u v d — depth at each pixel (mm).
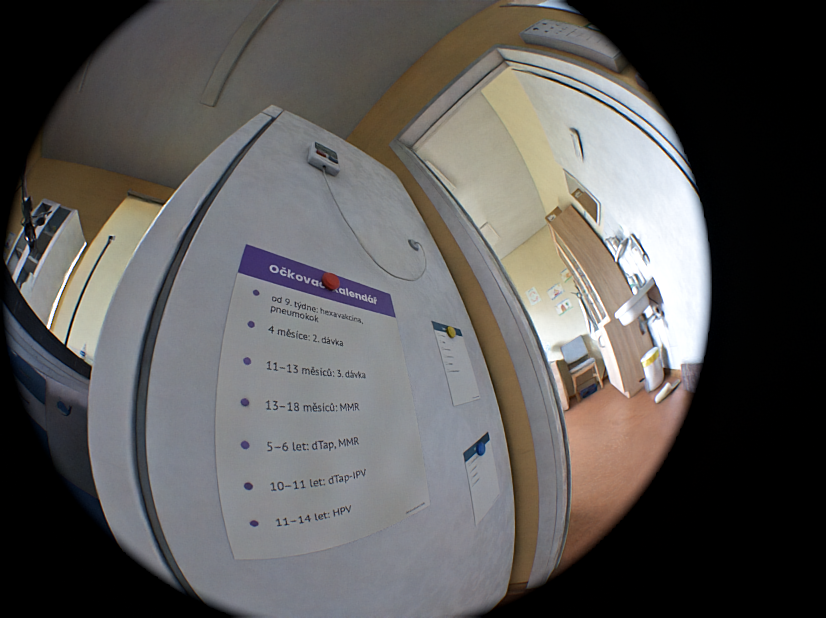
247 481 98
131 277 119
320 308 233
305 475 125
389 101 1316
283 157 375
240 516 75
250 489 95
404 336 294
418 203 809
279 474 115
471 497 183
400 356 266
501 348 438
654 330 493
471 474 210
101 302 853
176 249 166
